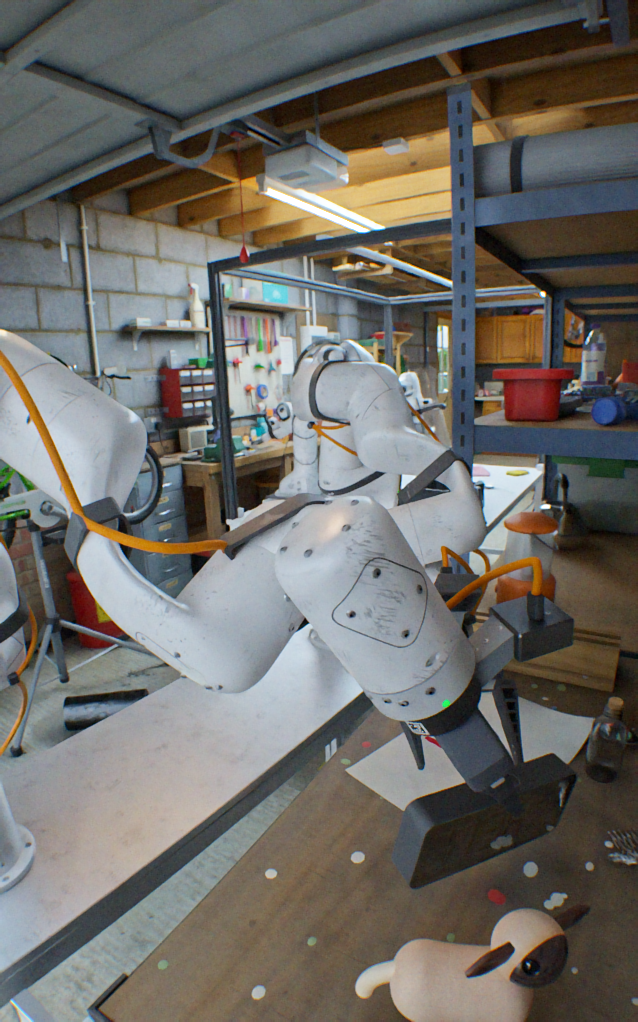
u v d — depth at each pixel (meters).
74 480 0.347
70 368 2.137
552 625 0.345
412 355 6.695
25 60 1.010
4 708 2.317
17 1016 0.452
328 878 0.485
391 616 0.296
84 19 0.902
